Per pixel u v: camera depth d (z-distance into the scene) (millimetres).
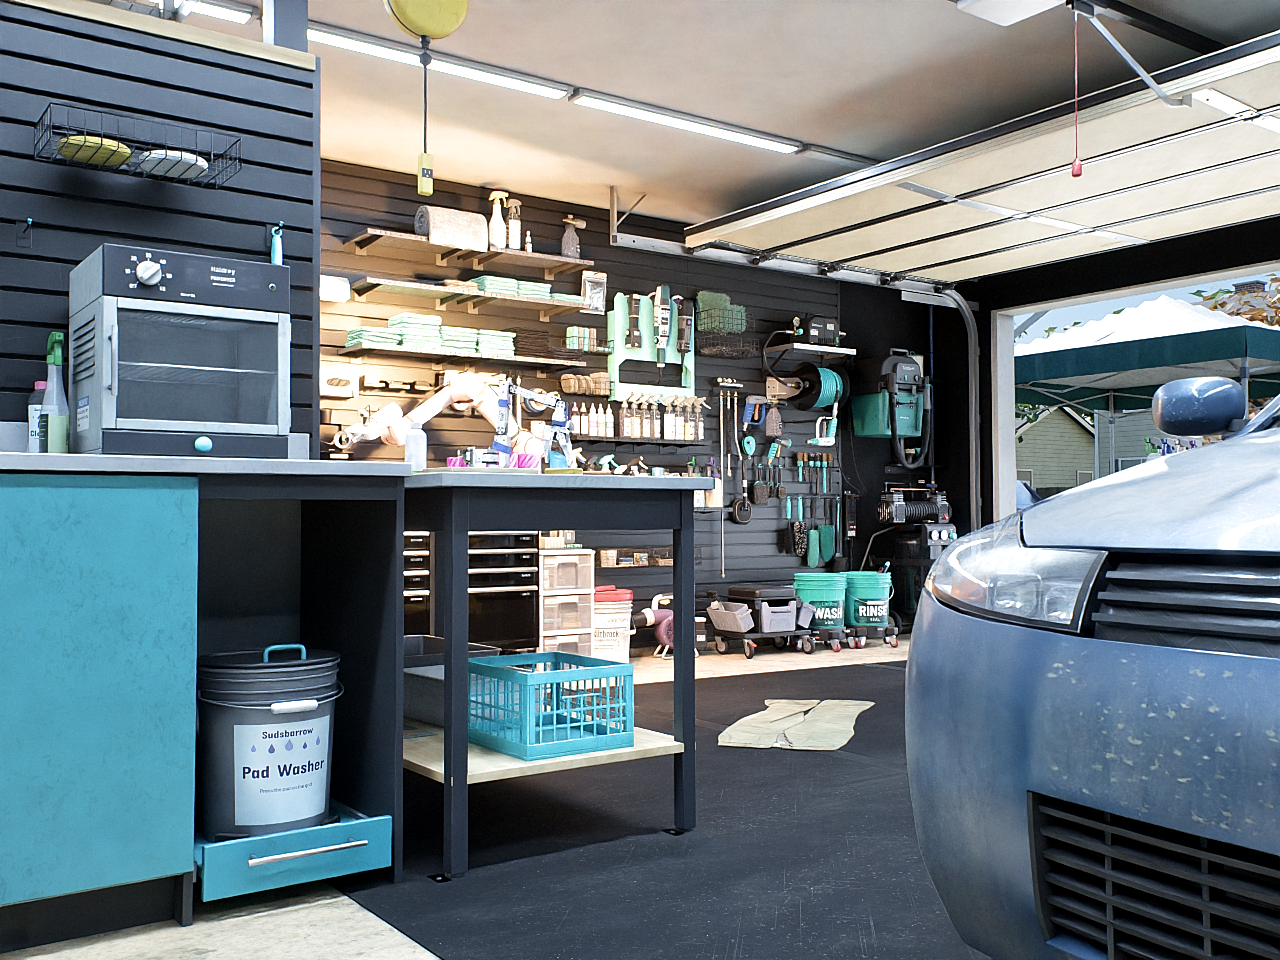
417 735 3069
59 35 2787
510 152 5651
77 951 2182
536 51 4437
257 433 2591
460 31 4255
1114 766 1321
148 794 2254
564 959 2105
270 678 2477
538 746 2756
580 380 6381
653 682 5617
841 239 6406
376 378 5789
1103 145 4846
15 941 2191
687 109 5068
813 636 6925
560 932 2241
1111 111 4370
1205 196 5607
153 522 2273
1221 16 4181
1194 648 1298
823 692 5279
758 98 4940
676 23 4192
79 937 2252
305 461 2436
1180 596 1343
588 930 2251
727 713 4722
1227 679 1230
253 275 2596
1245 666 1220
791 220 6067
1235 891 1215
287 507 3039
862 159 5735
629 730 2905
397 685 2569
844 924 2280
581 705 2828
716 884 2528
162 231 2904
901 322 8077
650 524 2918
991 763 1493
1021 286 7668
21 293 2723
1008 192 5504
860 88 4834
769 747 3995
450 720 2592
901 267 7134
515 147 5575
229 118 3006
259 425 2594
